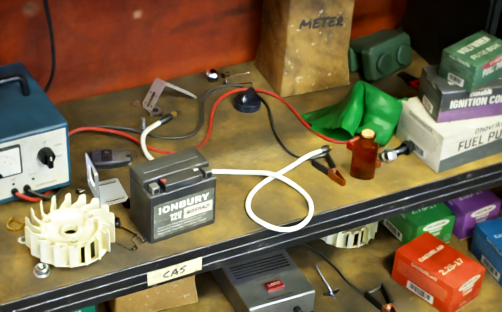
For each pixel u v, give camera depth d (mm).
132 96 2063
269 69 2098
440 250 2284
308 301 2209
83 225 1743
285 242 1839
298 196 1864
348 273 2334
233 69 2146
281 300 2176
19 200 1826
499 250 2297
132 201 1766
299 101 2074
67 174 1827
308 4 1973
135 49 2055
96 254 1726
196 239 1772
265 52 2101
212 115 2021
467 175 1945
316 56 2050
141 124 1974
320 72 2077
